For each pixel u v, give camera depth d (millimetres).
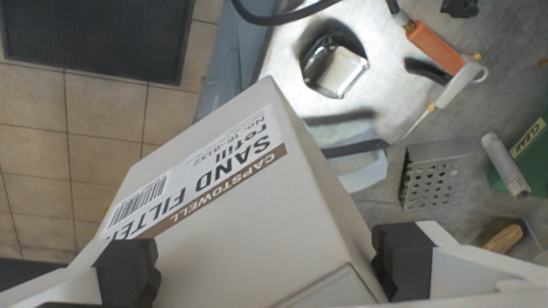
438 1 487
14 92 1551
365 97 580
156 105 1660
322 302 73
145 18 1397
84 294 82
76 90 1574
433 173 646
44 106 1611
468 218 820
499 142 634
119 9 1365
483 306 50
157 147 1818
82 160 1831
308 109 586
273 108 167
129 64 1515
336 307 73
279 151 127
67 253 2323
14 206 2006
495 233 842
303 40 509
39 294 73
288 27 495
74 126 1694
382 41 519
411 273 88
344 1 478
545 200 789
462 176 659
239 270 88
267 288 78
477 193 762
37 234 2178
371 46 523
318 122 604
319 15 487
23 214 2056
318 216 88
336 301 73
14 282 2496
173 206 141
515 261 76
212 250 102
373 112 600
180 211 133
